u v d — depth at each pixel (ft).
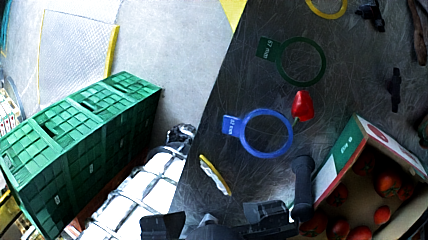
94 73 5.183
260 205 0.685
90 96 3.701
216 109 1.345
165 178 3.492
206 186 1.647
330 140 1.194
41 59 5.817
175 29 4.174
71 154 2.675
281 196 1.479
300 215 0.927
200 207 1.781
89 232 2.349
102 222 2.545
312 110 1.091
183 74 4.567
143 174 3.591
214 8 3.762
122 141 4.201
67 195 2.834
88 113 3.270
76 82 5.568
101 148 3.439
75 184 3.001
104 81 4.304
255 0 0.996
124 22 4.414
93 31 4.630
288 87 1.151
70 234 4.329
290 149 1.305
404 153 0.865
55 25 4.950
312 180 1.297
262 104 1.242
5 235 31.945
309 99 1.094
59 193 2.575
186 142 4.483
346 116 1.101
